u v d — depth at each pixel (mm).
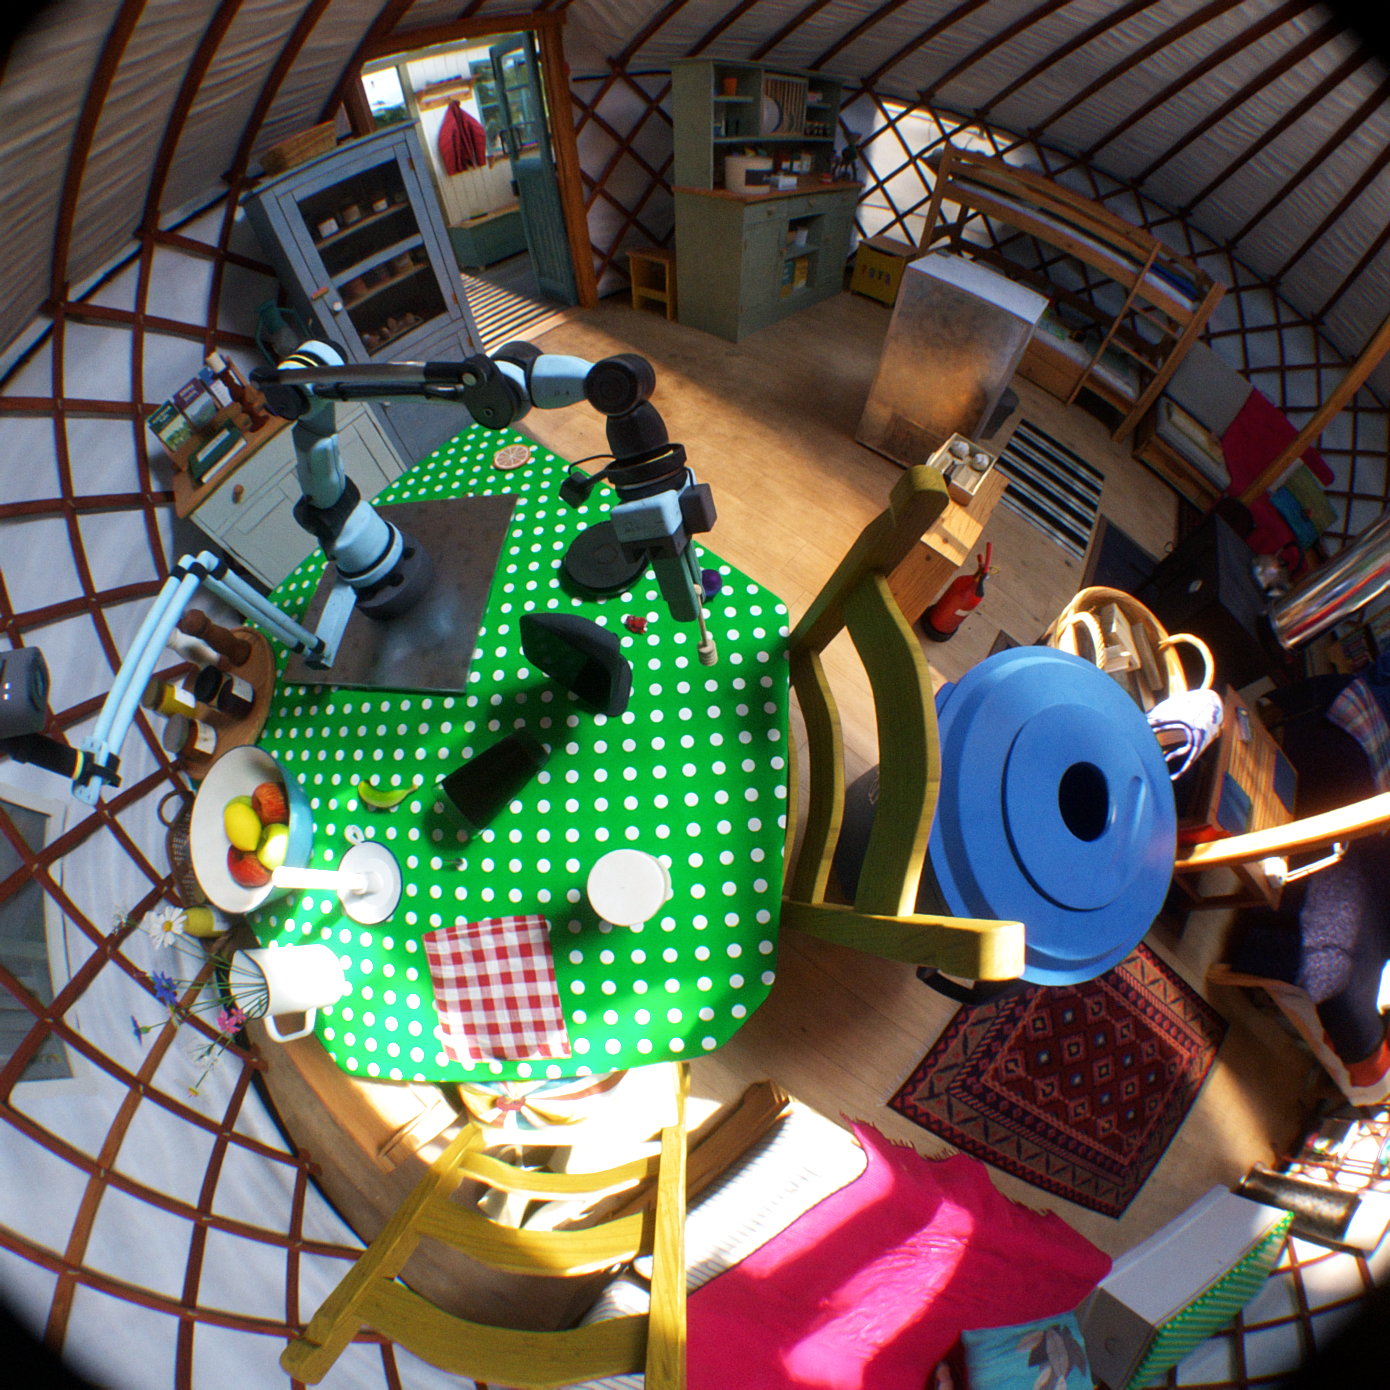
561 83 1196
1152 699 987
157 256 564
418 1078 439
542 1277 678
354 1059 440
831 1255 514
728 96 1190
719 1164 750
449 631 692
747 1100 941
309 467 430
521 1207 757
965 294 1109
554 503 811
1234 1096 636
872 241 2299
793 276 2300
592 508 803
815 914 487
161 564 1024
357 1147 836
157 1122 401
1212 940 984
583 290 2450
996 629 1538
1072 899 514
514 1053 461
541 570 750
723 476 1840
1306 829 434
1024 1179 744
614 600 722
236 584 402
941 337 1293
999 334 1140
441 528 781
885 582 492
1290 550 1370
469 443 900
